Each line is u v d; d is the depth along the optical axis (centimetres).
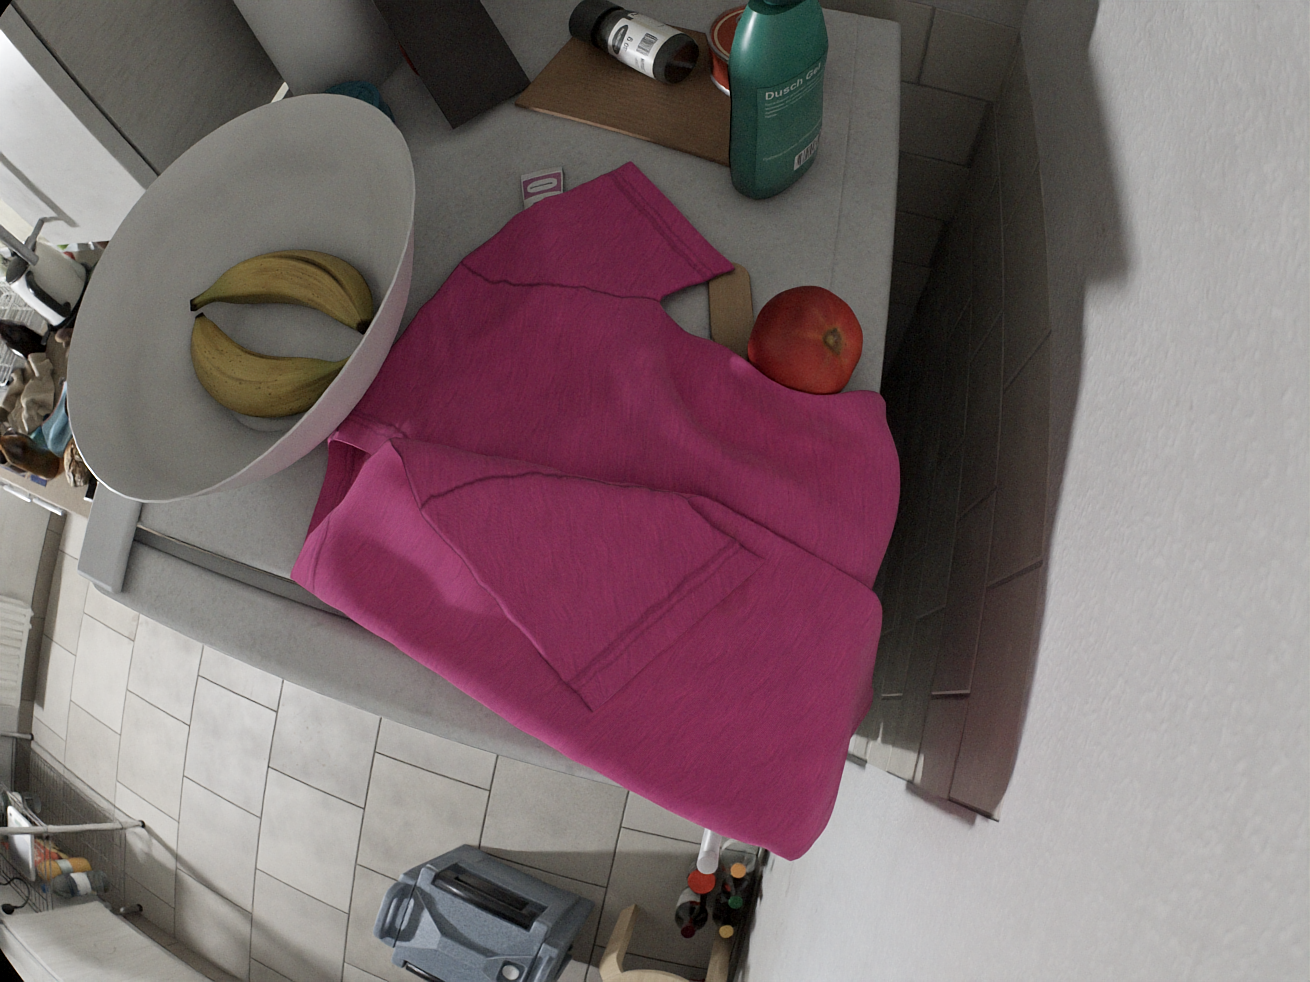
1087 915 21.6
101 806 168.9
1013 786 34.3
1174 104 23.9
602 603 38.4
